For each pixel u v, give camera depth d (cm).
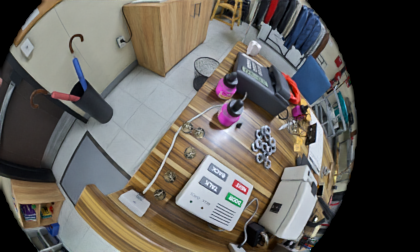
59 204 72.7
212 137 28.5
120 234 8.3
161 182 25.6
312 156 24.7
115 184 93.2
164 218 19.4
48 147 81.0
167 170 26.4
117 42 83.0
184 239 14.5
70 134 106.8
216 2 139.2
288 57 137.7
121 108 114.5
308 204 10.2
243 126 29.2
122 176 95.6
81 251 57.4
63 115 89.6
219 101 31.2
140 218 14.5
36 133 59.5
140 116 111.8
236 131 28.9
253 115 30.2
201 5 71.3
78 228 72.8
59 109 81.3
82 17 37.4
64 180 90.1
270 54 150.2
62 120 90.8
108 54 85.8
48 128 74.8
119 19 65.3
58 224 65.8
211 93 31.9
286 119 29.9
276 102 24.8
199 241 15.6
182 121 29.6
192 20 83.1
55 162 96.0
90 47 64.4
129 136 106.5
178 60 119.6
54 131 84.5
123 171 97.2
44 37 21.5
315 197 10.2
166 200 24.4
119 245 7.8
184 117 29.9
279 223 13.1
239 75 26.3
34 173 56.0
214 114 30.1
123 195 15.9
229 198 21.0
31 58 21.0
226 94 28.7
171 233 14.8
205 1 68.8
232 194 21.5
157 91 119.3
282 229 10.7
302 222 8.7
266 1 37.3
